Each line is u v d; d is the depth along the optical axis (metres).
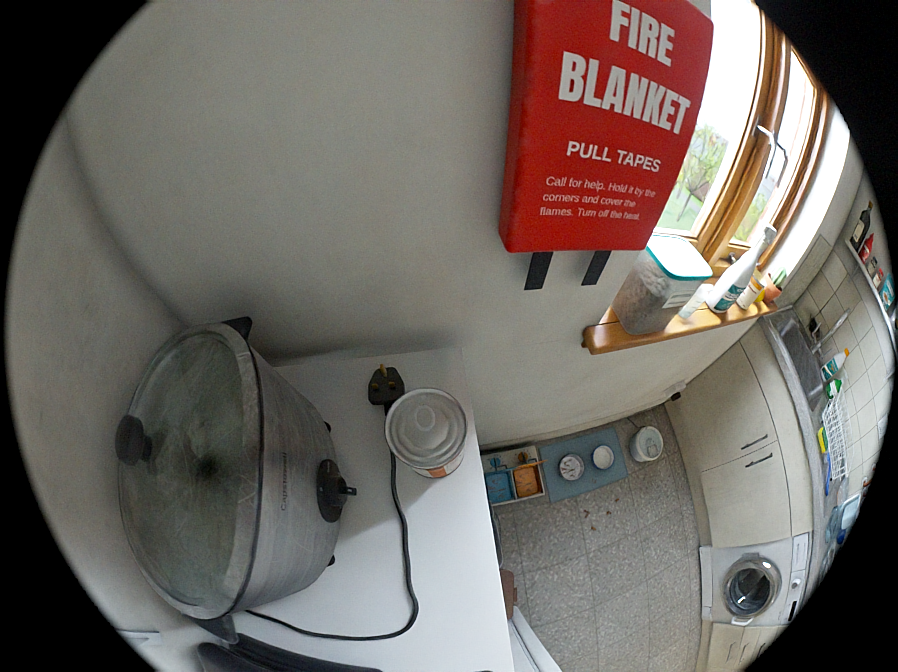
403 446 0.226
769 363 0.570
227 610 0.072
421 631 0.185
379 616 0.195
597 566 0.877
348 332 0.378
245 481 0.132
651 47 0.081
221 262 0.236
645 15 0.059
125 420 0.095
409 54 0.125
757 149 0.217
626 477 1.128
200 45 0.056
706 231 0.438
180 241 0.195
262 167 0.172
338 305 0.330
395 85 0.145
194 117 0.107
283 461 0.176
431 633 0.184
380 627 0.185
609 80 0.114
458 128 0.181
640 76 0.105
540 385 0.650
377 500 0.285
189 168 0.141
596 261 0.292
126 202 0.124
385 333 0.392
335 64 0.120
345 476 0.301
